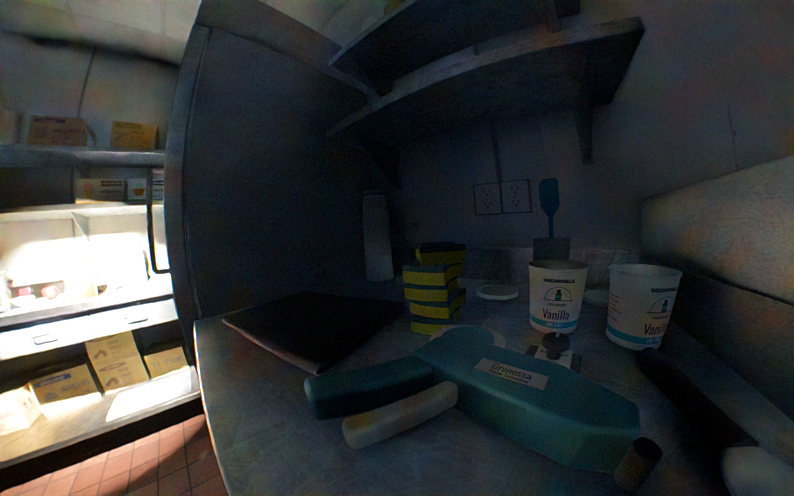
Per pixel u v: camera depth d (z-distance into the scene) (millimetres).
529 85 359
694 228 164
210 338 279
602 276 413
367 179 865
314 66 594
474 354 179
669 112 249
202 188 384
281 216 576
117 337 637
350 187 793
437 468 102
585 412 84
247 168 476
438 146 690
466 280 643
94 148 491
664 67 221
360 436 111
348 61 599
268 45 440
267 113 496
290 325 324
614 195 391
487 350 182
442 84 394
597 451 68
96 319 434
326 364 236
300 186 621
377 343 296
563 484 69
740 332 78
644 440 54
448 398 145
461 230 687
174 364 903
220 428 116
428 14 408
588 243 453
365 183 857
